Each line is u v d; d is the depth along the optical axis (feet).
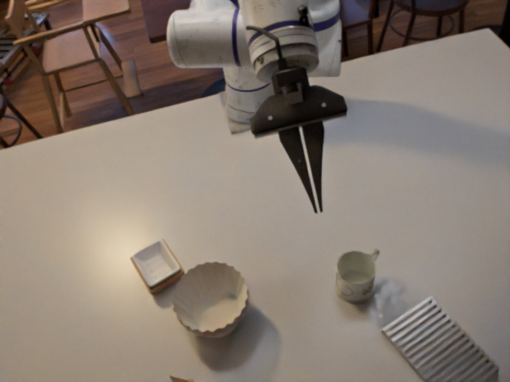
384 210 4.154
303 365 3.405
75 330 3.818
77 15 12.549
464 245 3.835
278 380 3.362
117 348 3.674
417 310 3.547
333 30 4.258
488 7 10.392
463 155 4.426
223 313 3.646
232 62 2.779
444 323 3.456
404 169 4.414
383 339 3.445
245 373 3.424
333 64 4.385
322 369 3.369
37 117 9.956
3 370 3.670
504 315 3.423
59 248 4.366
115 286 4.030
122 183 4.781
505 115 4.678
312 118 2.246
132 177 4.816
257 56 2.254
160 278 3.932
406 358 3.299
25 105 10.290
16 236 4.527
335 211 4.216
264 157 4.749
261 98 4.854
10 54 10.115
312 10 4.099
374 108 4.983
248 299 3.463
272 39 2.112
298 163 2.241
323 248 3.993
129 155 5.027
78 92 10.317
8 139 9.631
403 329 3.471
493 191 4.126
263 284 3.854
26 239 4.487
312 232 4.108
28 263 4.305
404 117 4.841
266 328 3.616
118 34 11.625
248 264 3.991
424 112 4.849
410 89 5.096
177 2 7.210
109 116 9.648
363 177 4.418
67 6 12.977
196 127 5.168
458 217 4.009
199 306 3.711
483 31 5.593
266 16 2.218
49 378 3.586
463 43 5.487
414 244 3.903
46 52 8.026
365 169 4.476
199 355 3.553
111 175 4.874
